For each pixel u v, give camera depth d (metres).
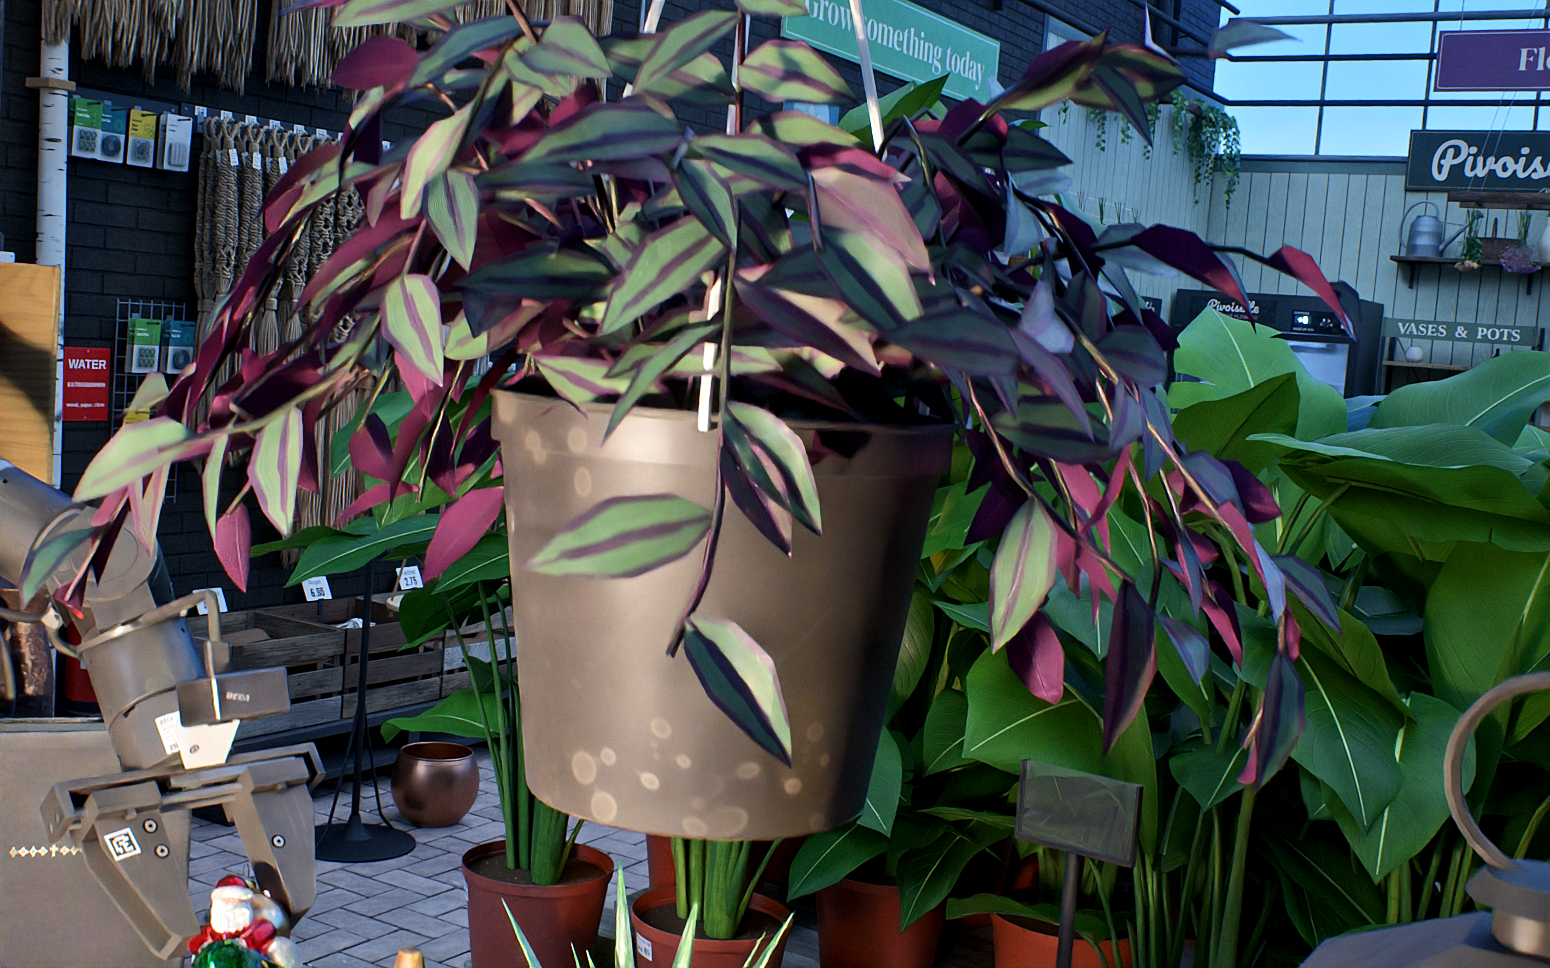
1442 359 12.264
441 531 0.845
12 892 1.052
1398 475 2.328
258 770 0.946
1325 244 12.663
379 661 5.254
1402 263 12.387
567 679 0.656
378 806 4.832
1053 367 0.488
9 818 1.047
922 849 2.805
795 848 3.767
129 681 0.935
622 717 0.645
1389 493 2.393
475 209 0.544
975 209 0.624
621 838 5.008
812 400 0.665
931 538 2.653
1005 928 2.963
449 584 2.696
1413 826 1.951
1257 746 0.608
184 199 5.031
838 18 8.076
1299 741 1.988
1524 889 0.563
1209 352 2.959
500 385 0.713
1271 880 2.509
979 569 2.827
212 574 5.268
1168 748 2.580
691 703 0.638
